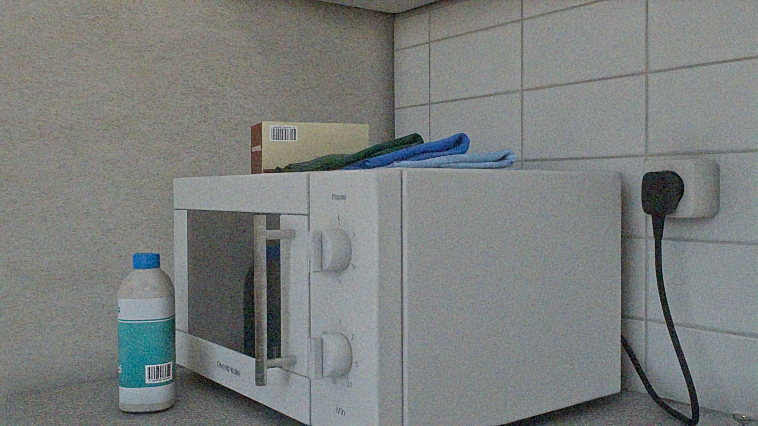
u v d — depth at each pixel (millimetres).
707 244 850
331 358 674
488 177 735
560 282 802
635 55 920
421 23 1239
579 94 988
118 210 1025
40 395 922
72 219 989
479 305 730
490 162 816
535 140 1049
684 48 868
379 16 1288
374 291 657
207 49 1099
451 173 705
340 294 699
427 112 1231
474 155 815
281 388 791
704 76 849
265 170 928
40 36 962
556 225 797
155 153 1055
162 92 1060
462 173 714
